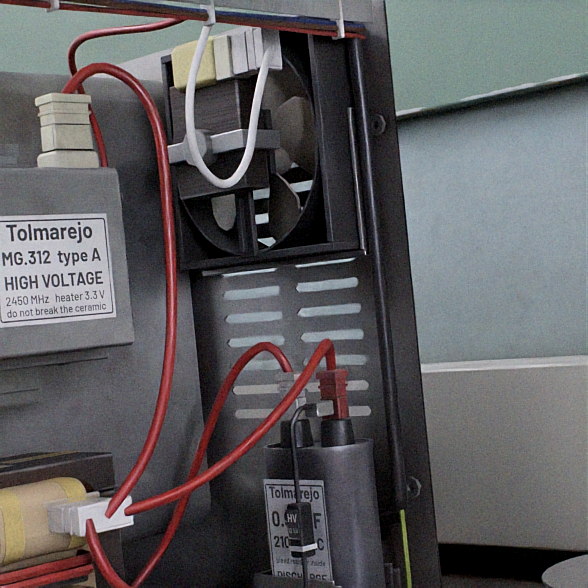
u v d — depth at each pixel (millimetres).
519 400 739
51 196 505
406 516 616
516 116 797
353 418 634
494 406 750
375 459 626
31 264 496
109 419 653
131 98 676
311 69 596
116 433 655
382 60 609
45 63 1073
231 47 594
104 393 652
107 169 525
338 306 901
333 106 600
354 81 600
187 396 687
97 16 1026
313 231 622
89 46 1034
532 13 766
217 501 701
